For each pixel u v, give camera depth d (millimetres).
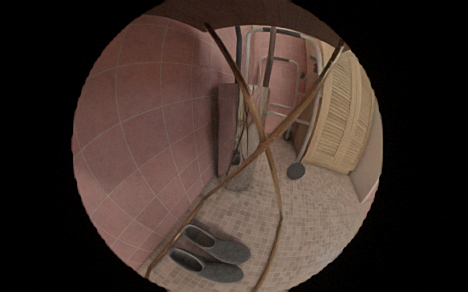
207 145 449
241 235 305
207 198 461
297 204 404
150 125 182
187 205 385
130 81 102
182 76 219
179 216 336
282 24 87
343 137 414
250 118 314
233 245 234
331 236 152
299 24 57
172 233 275
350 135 367
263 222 351
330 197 374
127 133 132
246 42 335
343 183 427
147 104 160
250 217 378
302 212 356
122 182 125
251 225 343
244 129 332
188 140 323
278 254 201
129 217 124
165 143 237
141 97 140
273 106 968
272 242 259
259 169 654
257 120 208
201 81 295
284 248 219
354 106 264
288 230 292
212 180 564
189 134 321
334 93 346
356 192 274
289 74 733
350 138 374
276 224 332
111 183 96
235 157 392
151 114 177
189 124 309
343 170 515
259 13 70
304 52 516
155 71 143
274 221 347
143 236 148
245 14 83
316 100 340
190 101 282
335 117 410
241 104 293
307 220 307
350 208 210
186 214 371
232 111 312
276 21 83
